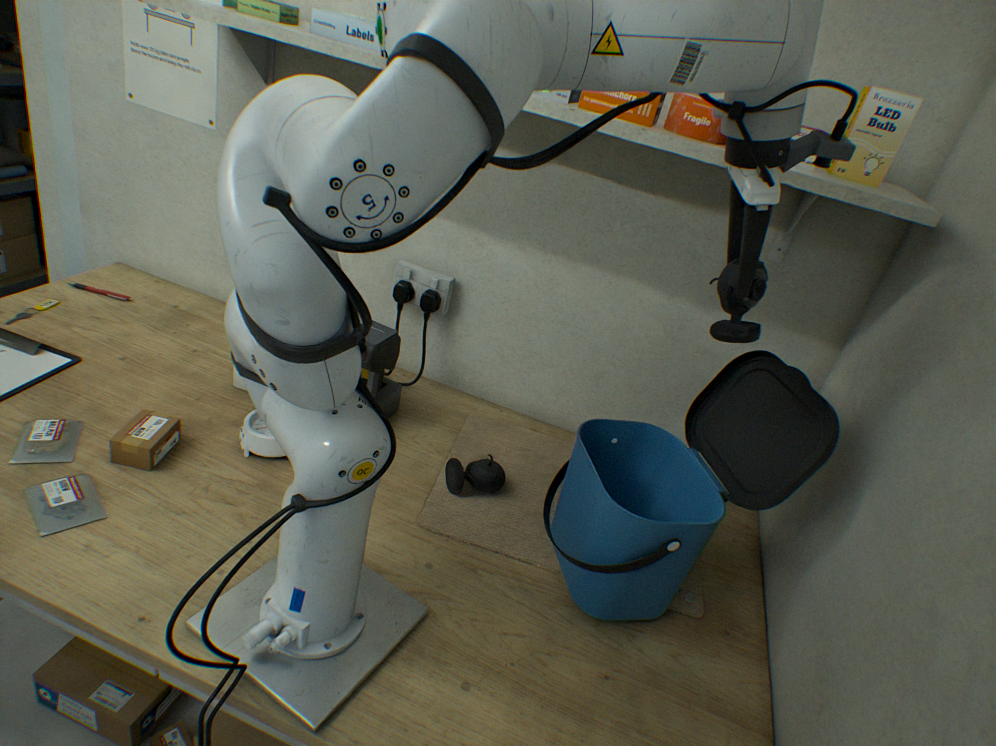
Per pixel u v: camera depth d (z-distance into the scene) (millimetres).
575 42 468
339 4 1091
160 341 1237
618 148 1044
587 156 1064
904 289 894
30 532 800
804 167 823
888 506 716
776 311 1070
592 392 1238
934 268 822
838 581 771
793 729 747
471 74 379
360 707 702
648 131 817
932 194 917
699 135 844
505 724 723
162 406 1070
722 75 490
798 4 494
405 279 1228
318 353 518
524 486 1095
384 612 803
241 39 1086
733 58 483
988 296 667
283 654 724
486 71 387
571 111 837
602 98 860
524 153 1095
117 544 814
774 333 1085
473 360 1293
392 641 770
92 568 776
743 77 499
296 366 532
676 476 942
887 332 899
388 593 830
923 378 744
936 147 910
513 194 1130
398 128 385
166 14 1197
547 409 1285
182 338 1263
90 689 1219
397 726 693
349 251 418
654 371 1181
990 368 616
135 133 1328
